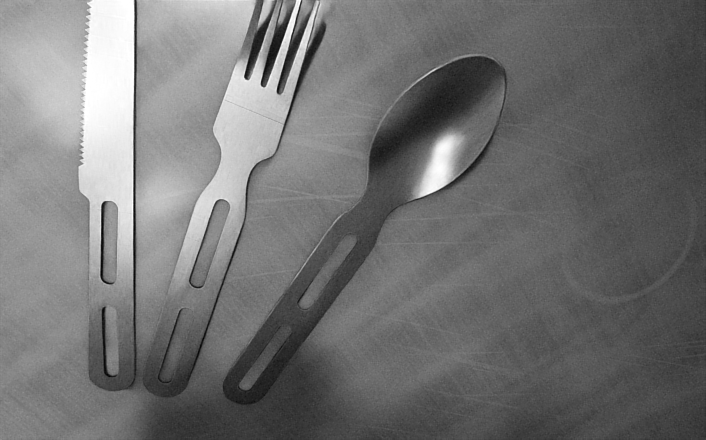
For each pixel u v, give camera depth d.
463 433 0.203
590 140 0.162
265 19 0.138
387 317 0.178
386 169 0.156
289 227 0.161
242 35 0.138
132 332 0.167
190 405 0.182
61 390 0.174
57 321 0.164
